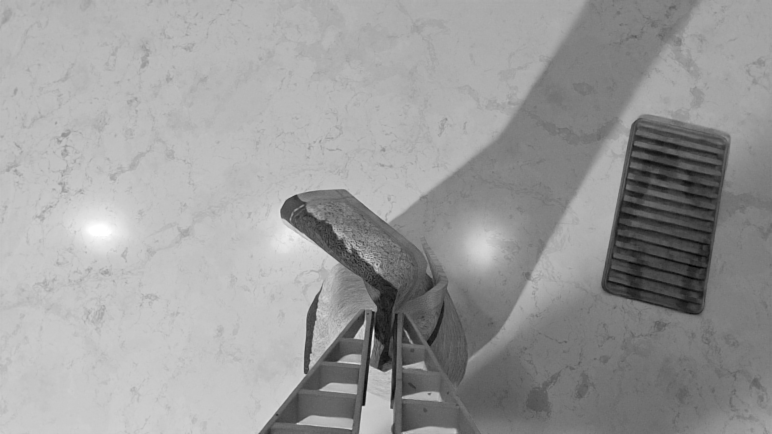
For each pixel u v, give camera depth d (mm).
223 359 588
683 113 624
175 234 618
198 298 602
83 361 593
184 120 645
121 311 602
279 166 629
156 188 630
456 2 663
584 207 606
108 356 593
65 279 612
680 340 574
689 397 562
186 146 639
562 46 647
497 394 570
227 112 645
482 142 626
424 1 665
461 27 656
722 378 565
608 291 576
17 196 634
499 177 617
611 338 577
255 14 670
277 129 639
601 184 611
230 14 672
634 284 575
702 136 612
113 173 635
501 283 593
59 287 610
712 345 572
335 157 629
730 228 596
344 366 161
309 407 150
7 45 674
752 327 574
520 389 570
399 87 644
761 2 649
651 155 603
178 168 634
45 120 652
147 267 611
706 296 582
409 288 200
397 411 144
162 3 678
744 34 641
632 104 629
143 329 597
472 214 610
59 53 670
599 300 585
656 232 595
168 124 645
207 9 674
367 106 640
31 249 620
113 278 610
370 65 651
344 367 161
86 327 600
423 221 610
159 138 642
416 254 205
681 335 575
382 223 218
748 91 627
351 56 654
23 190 635
